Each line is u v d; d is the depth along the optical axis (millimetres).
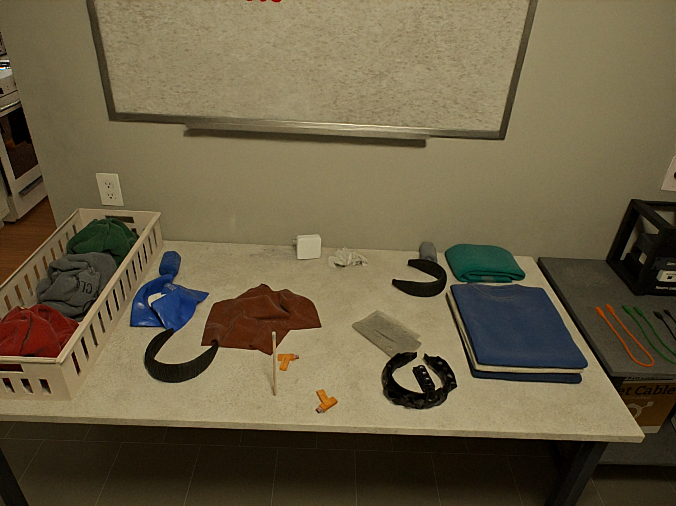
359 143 1522
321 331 1336
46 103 1458
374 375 1207
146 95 1434
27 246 3079
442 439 2011
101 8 1313
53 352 1107
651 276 1511
